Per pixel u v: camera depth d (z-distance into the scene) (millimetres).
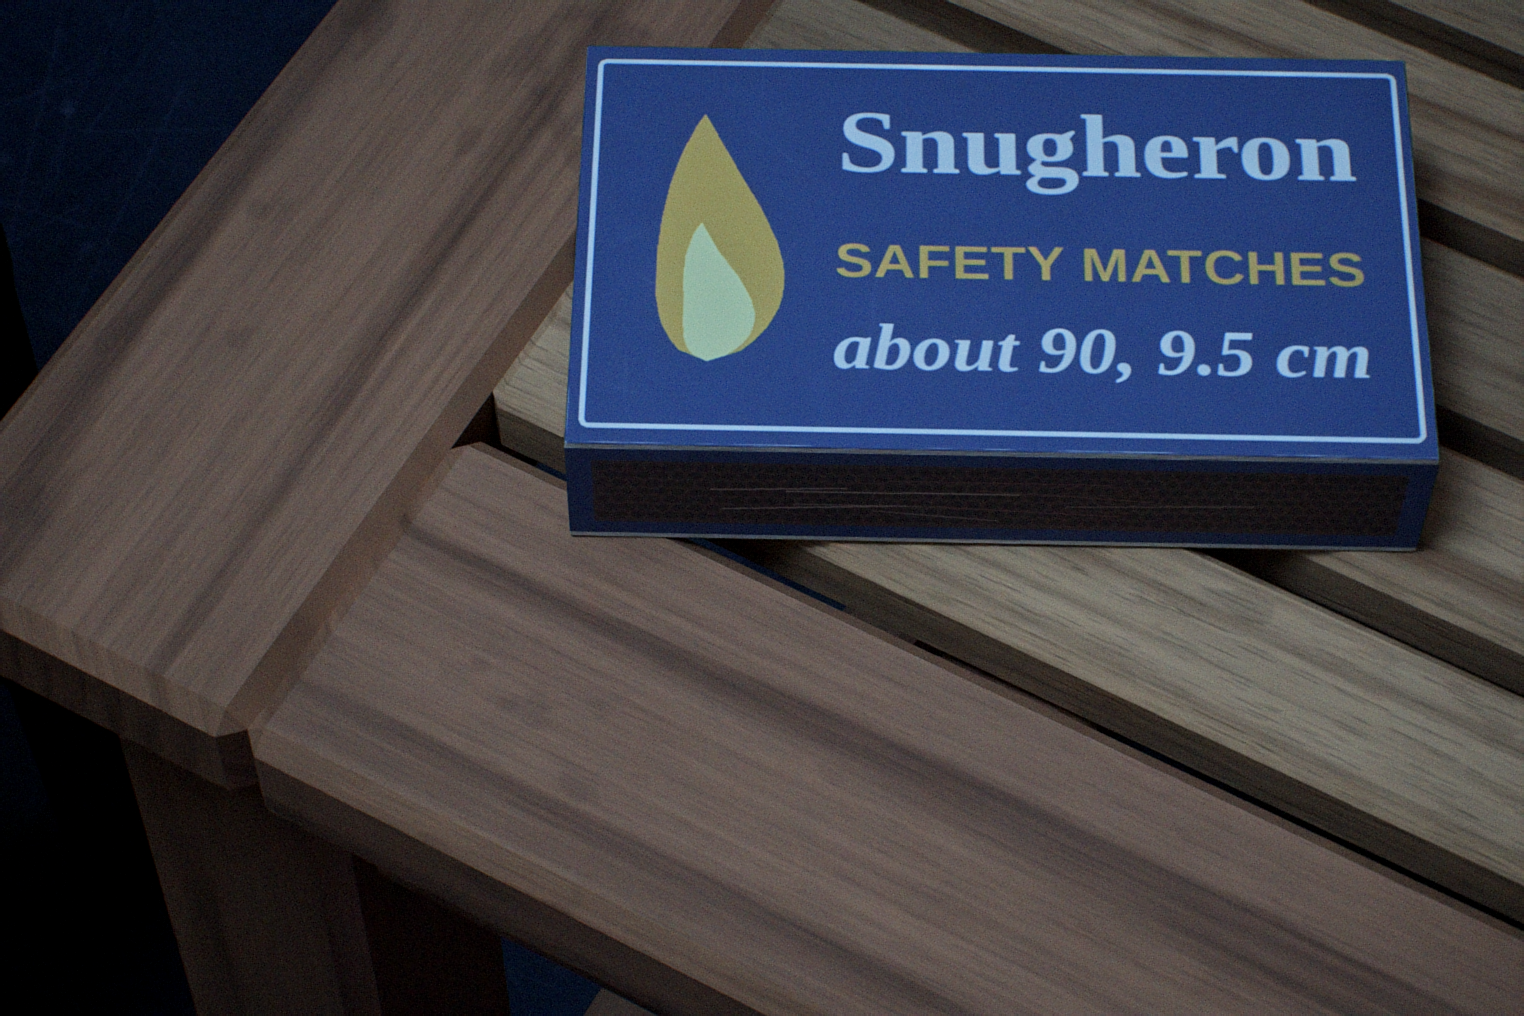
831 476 510
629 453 507
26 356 815
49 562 522
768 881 495
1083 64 540
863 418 507
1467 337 542
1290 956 489
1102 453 505
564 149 559
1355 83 538
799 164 530
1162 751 518
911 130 533
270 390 537
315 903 580
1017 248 522
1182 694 511
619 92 537
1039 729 507
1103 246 523
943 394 509
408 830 502
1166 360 512
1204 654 514
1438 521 525
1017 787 502
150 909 988
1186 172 530
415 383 537
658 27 572
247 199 555
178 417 535
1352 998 486
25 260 1099
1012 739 506
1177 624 517
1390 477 508
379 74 567
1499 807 501
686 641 515
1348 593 526
